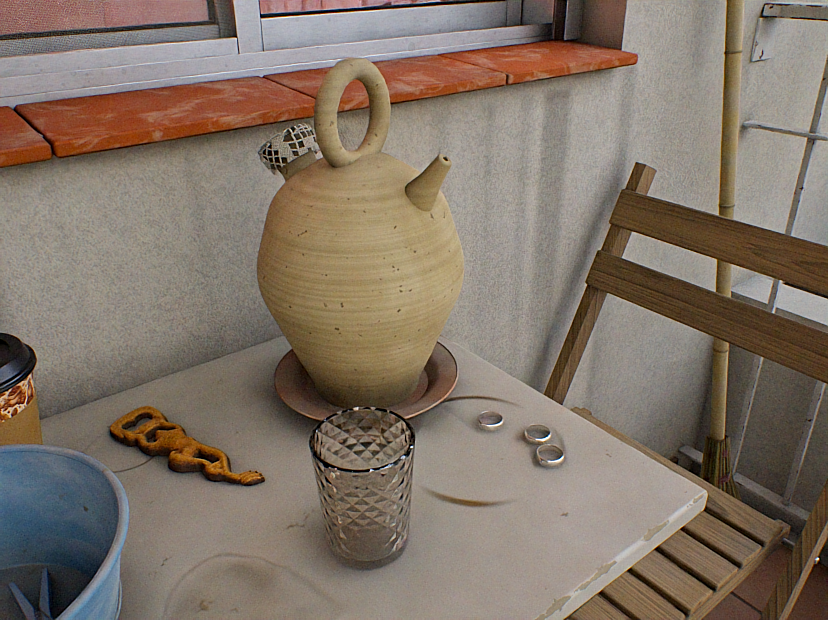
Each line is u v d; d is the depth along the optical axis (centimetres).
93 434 60.5
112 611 39.7
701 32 107.2
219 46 75.0
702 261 132.9
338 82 51.6
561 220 102.4
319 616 43.7
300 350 58.8
